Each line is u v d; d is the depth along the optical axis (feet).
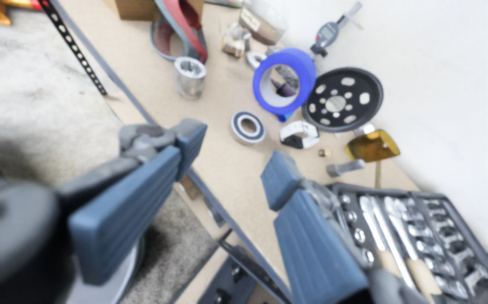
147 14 0.825
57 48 3.269
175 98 0.691
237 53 1.067
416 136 1.421
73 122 2.774
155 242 2.514
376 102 0.807
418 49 1.149
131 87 0.616
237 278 2.273
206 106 0.755
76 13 0.661
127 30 0.751
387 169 1.437
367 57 1.365
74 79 3.131
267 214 0.628
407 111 1.373
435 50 1.100
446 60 1.091
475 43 0.982
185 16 0.900
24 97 2.619
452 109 1.190
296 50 0.722
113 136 2.967
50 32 3.363
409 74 1.247
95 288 1.535
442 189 1.498
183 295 1.955
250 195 0.633
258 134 0.756
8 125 2.366
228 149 0.693
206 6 1.295
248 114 0.793
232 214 0.563
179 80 0.630
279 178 0.207
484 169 1.242
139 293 2.174
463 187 1.386
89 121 2.899
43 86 2.823
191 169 0.637
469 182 1.342
